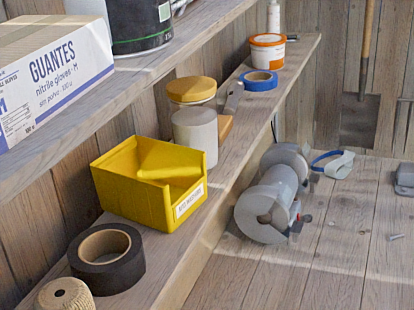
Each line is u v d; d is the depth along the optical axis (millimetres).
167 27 655
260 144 1905
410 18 2219
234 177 965
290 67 1474
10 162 407
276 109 1239
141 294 694
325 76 2512
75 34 506
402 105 2433
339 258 1433
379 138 2567
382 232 1520
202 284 1386
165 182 939
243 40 1777
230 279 1394
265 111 1208
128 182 799
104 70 568
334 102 2564
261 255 1477
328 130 2658
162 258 758
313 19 2390
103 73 567
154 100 1176
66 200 896
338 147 2700
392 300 1277
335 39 2398
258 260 1454
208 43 1458
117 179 812
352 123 2421
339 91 2523
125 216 855
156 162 928
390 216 1586
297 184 1561
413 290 1301
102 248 769
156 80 600
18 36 501
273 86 1332
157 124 1207
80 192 934
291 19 2362
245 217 1447
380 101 2316
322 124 2654
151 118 1172
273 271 1408
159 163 924
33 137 446
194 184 838
